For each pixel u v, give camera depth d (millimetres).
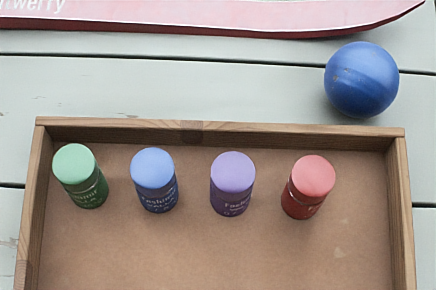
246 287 499
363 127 516
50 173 537
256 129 513
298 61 593
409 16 618
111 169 540
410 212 485
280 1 607
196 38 601
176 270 504
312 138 523
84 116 566
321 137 520
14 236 518
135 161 463
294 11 601
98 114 567
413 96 579
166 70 586
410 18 617
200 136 526
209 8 602
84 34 602
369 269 506
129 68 587
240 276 503
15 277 459
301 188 456
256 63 597
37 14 588
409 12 620
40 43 598
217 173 460
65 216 521
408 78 587
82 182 459
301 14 598
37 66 587
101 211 524
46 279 499
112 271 503
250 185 458
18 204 530
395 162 511
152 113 568
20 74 583
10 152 550
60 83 579
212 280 501
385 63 512
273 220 523
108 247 511
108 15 593
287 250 512
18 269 462
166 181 458
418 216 530
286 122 566
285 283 501
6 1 592
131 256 509
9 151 550
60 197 528
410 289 460
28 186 490
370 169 543
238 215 524
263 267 506
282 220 523
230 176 459
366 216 525
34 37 601
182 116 567
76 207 525
